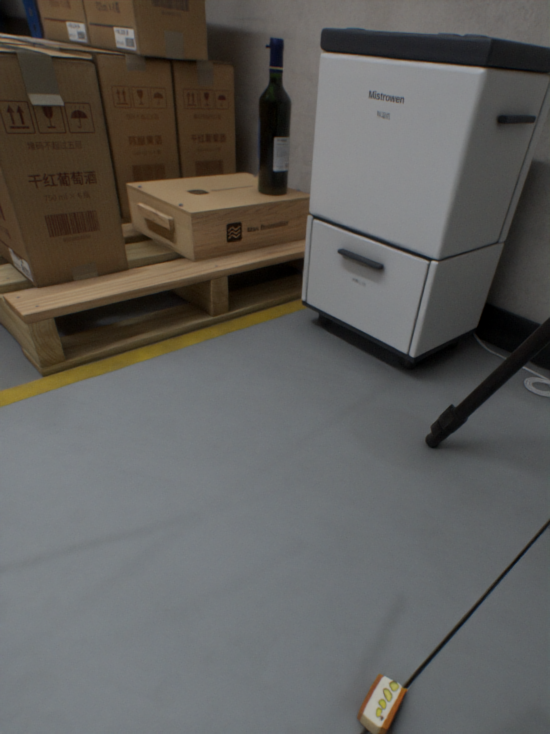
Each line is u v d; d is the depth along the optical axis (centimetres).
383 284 90.9
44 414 79.1
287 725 45.7
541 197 93.9
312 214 97.4
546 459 81.0
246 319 112.6
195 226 100.7
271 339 106.0
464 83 66.6
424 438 82.6
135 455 73.2
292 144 134.5
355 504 69.1
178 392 87.2
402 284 87.7
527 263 100.9
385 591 58.2
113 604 53.8
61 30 129.9
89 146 82.2
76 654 49.2
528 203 96.1
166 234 108.9
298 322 113.7
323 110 85.1
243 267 106.8
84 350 92.6
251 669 49.5
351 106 80.7
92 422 78.5
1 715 44.3
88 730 43.9
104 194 87.7
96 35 119.1
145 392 86.3
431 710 47.8
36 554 58.0
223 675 48.8
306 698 47.7
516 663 52.4
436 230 78.5
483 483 74.9
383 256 88.3
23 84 72.2
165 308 113.8
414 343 91.1
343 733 45.5
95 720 44.6
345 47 77.4
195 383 89.9
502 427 87.2
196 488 68.9
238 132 148.4
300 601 56.2
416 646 53.0
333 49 79.2
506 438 84.7
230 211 104.8
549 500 73.2
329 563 60.7
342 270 97.0
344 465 75.5
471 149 70.9
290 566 59.9
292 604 55.8
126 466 71.2
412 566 61.4
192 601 55.0
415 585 59.2
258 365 96.9
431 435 79.4
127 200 124.1
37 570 56.3
